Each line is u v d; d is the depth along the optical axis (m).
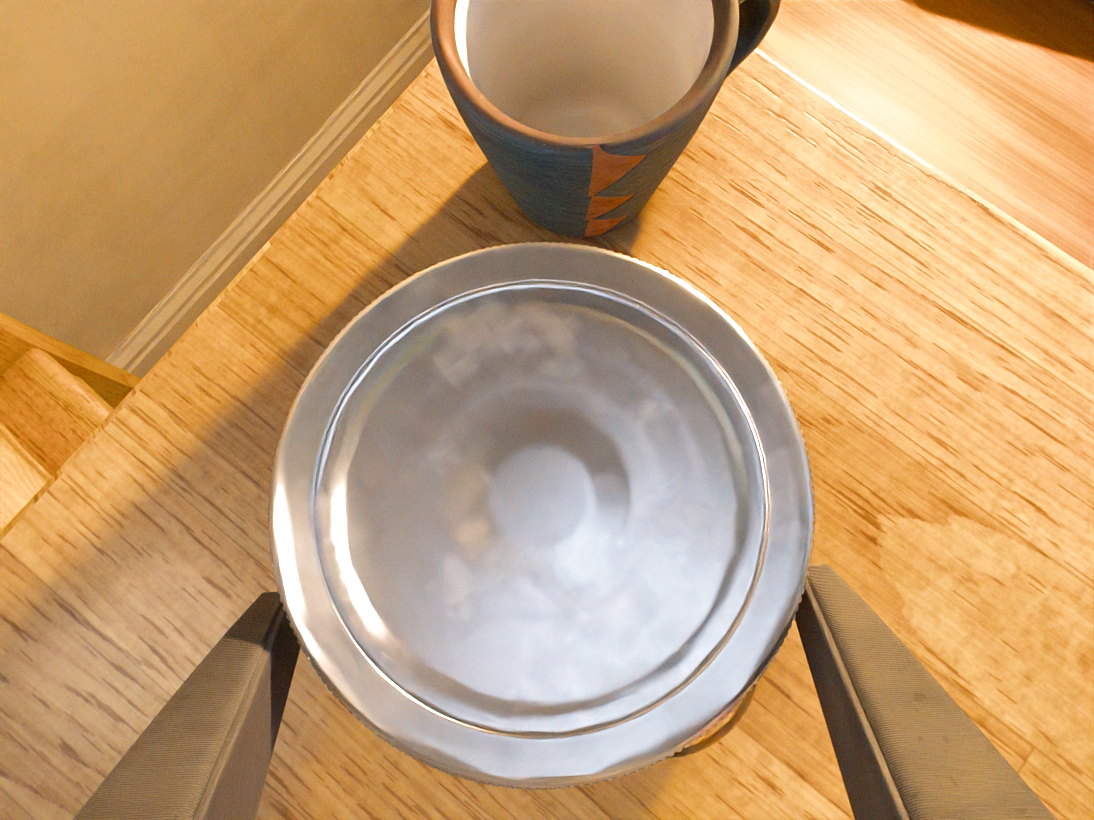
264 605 0.156
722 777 0.229
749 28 0.242
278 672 0.149
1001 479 0.243
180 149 0.836
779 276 0.257
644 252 0.259
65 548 0.244
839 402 0.249
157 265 0.917
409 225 0.262
